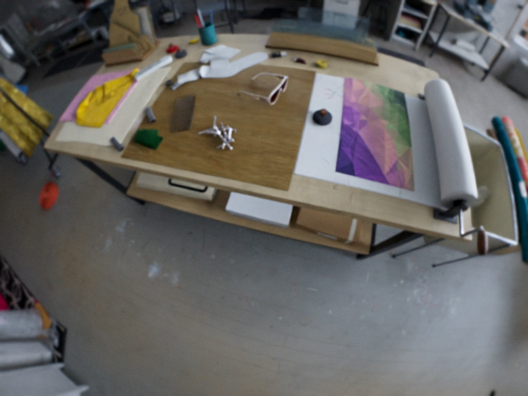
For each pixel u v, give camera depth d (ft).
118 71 2.863
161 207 5.084
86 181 5.564
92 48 9.843
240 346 3.846
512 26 4.172
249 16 8.527
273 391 3.440
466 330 3.467
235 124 2.160
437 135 1.755
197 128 2.173
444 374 3.131
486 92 6.536
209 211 4.140
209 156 2.026
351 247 3.745
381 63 2.530
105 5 7.367
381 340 3.701
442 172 1.616
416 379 3.221
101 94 2.586
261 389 3.467
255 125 2.140
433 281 4.054
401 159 1.922
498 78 7.160
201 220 4.909
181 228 4.857
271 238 4.681
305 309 4.084
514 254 3.954
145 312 4.129
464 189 1.380
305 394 3.378
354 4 6.489
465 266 4.078
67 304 4.122
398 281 4.146
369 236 3.798
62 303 4.122
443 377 3.103
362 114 2.149
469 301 3.734
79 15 7.605
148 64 2.812
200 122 2.203
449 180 1.510
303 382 3.490
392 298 4.021
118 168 5.638
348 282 4.233
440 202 1.729
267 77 2.431
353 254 4.448
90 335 3.839
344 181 1.863
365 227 3.866
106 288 4.332
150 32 2.802
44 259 4.616
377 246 3.368
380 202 1.773
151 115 2.262
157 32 9.075
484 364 2.960
